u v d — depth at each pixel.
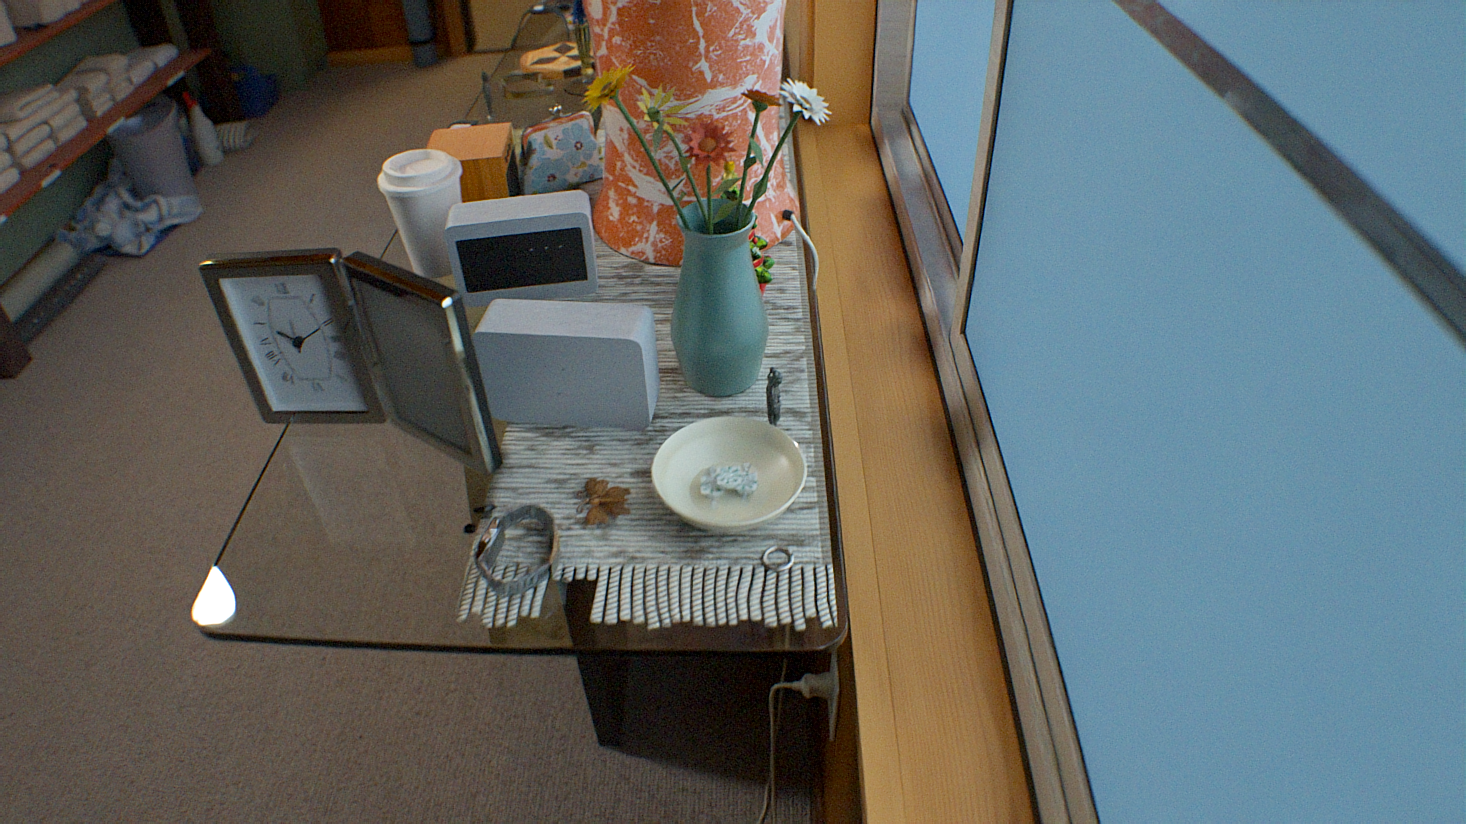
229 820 1.285
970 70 0.948
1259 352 0.340
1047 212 0.607
